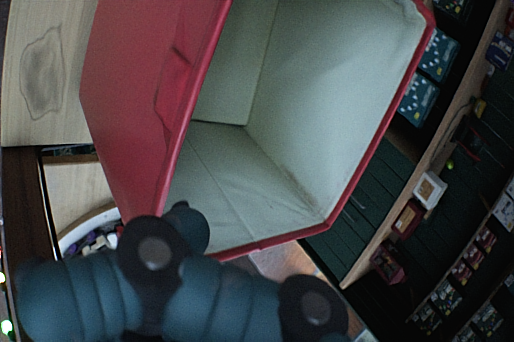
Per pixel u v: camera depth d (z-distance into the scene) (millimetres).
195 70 184
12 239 293
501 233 1617
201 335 60
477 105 1615
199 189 376
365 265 1968
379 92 371
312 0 431
